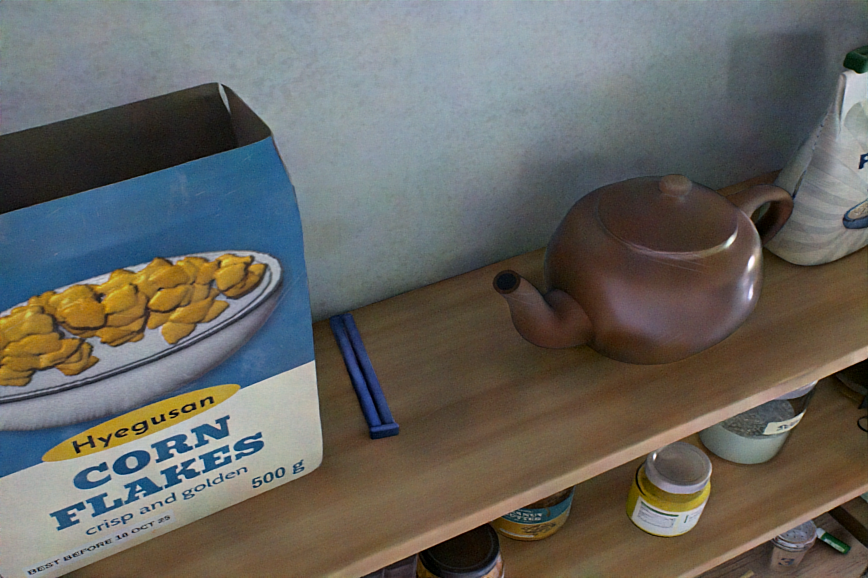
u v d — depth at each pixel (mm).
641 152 803
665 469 907
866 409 1076
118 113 477
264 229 485
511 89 686
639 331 667
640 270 651
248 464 610
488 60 658
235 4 544
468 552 816
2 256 423
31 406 487
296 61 588
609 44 701
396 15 599
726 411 710
